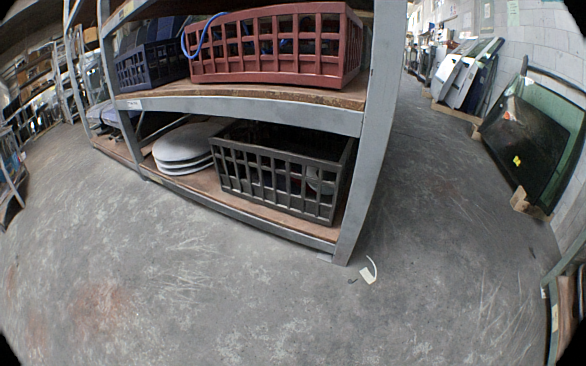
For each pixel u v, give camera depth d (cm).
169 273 55.9
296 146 81.4
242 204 65.9
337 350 38.6
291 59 35.1
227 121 108.3
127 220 73.1
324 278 56.5
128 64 129.4
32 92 212.6
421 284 50.5
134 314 41.7
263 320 46.3
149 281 52.2
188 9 70.2
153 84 54.9
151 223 72.8
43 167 122.4
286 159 49.5
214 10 86.0
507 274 42.2
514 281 38.2
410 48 450.2
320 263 60.8
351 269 58.3
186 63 64.7
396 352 35.2
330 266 59.7
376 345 38.1
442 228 67.3
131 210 78.2
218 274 57.4
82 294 40.3
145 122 99.7
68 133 214.2
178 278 54.8
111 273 51.3
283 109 37.7
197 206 81.7
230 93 40.7
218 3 71.8
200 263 60.1
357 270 57.8
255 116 41.4
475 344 27.9
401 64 24.1
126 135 77.9
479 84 147.2
